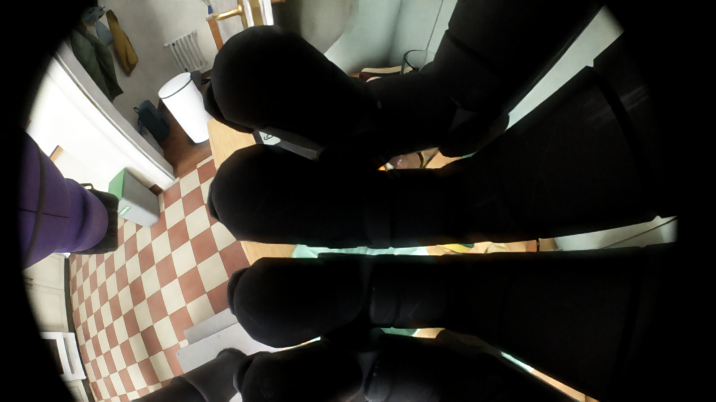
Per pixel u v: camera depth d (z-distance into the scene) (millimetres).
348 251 177
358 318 54
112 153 653
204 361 552
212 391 322
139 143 821
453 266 55
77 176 496
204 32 1453
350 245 51
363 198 52
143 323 744
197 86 1043
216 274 973
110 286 778
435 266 56
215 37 1433
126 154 738
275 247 217
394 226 51
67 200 60
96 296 697
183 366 517
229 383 409
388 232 51
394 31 319
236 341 618
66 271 622
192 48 1465
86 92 297
